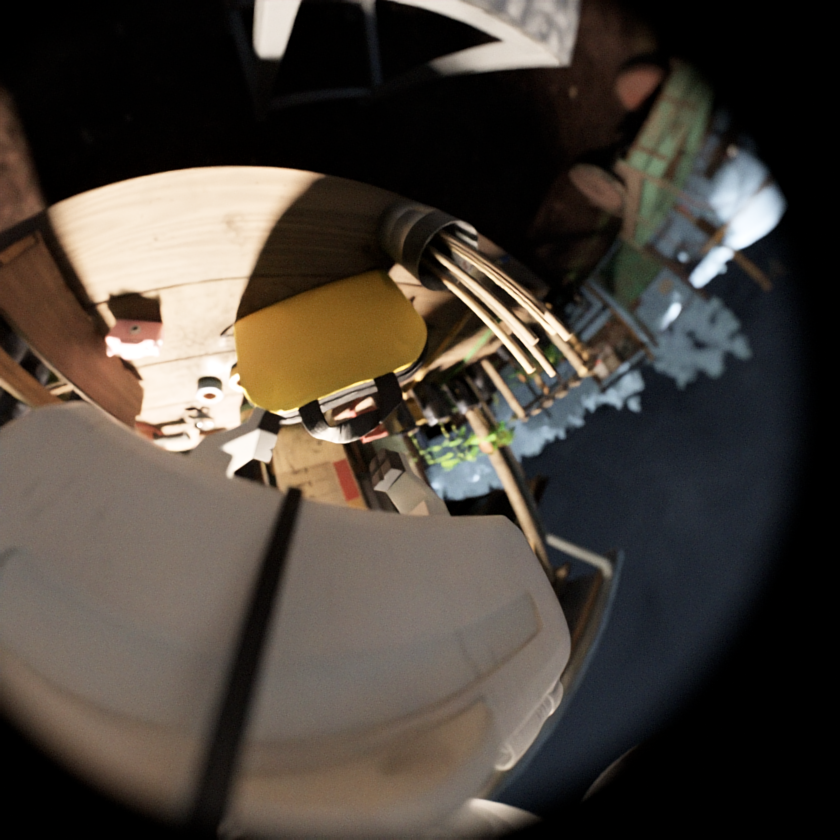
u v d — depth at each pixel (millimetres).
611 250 1500
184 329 271
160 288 204
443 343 600
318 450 696
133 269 161
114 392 210
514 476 1226
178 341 282
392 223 218
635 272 1184
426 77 141
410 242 200
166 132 248
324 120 417
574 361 723
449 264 182
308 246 247
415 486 86
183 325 265
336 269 294
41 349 79
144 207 116
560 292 2034
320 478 638
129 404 246
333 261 280
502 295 490
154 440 409
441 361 724
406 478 90
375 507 3275
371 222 241
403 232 205
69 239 80
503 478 1207
